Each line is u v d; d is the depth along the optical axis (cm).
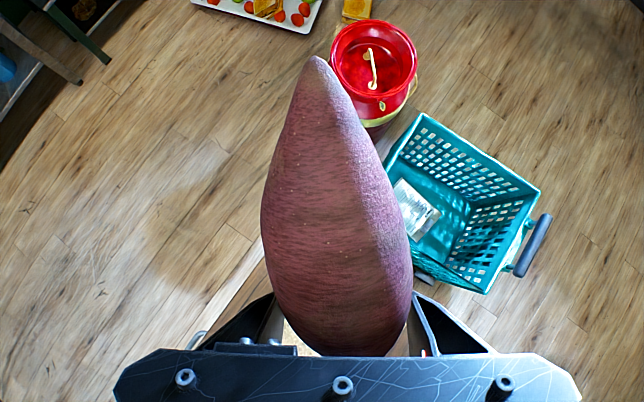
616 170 136.9
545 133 136.9
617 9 149.1
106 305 119.1
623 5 150.0
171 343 118.9
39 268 119.2
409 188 124.0
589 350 126.2
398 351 43.7
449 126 134.8
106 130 127.5
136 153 126.9
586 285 129.6
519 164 134.4
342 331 11.5
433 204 124.1
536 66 140.8
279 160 11.4
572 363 125.2
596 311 128.4
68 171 124.6
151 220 124.1
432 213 123.3
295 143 10.9
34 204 122.2
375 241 10.7
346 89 90.0
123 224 123.3
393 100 94.3
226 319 43.1
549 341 125.9
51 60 108.5
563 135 137.3
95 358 116.3
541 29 143.6
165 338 119.0
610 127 139.3
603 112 140.1
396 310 11.8
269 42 135.4
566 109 139.0
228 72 132.9
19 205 121.7
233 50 134.2
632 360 126.5
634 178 137.1
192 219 125.0
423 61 137.9
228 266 123.5
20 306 116.7
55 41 131.1
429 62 138.0
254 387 7.5
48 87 128.4
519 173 133.9
